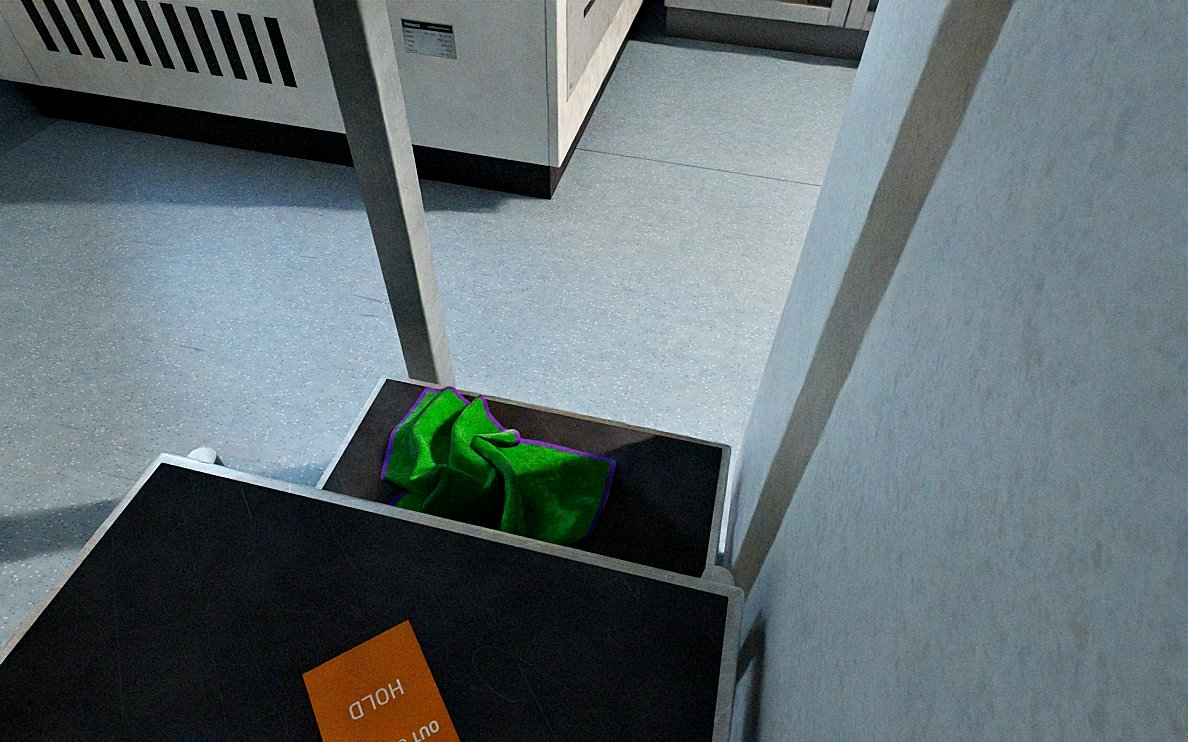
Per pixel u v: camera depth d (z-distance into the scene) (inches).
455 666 14.98
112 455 37.03
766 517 19.51
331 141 54.56
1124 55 5.44
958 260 8.23
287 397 39.97
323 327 43.82
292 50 47.81
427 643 15.29
